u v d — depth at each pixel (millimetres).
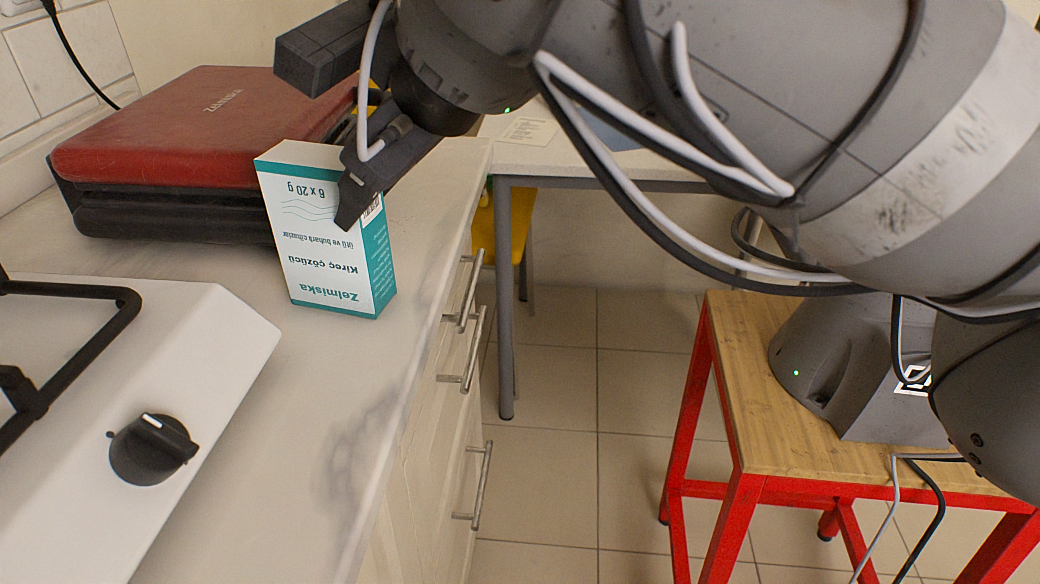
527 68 253
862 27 239
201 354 419
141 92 938
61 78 792
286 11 1380
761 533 1378
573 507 1433
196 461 380
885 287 317
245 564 360
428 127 389
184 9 1028
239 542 371
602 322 1986
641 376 1784
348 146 376
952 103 248
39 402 341
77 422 349
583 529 1387
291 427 444
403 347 515
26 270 610
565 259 2077
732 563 871
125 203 616
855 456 761
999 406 347
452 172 788
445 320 714
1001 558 797
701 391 1145
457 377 770
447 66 329
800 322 845
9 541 293
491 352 1870
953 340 402
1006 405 343
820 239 303
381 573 590
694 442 1588
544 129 1306
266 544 370
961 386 377
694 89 241
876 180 265
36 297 446
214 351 428
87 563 312
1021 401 336
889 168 261
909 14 243
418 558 729
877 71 244
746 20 231
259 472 413
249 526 380
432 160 818
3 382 326
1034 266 268
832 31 237
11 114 726
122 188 605
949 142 251
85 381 376
